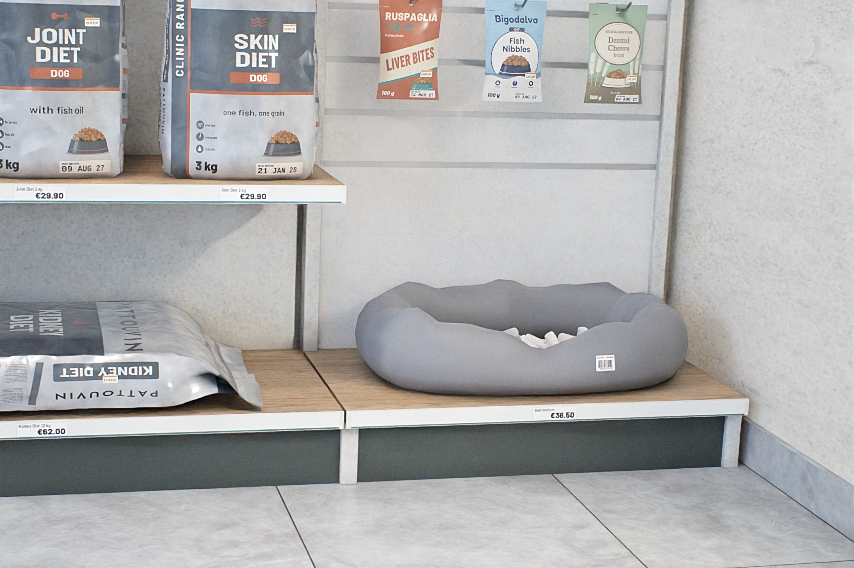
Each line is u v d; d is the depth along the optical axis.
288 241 2.988
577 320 3.038
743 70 2.891
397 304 2.842
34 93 2.470
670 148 3.126
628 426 2.800
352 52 2.944
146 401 2.540
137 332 2.608
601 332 2.784
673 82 3.098
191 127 2.554
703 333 3.074
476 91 3.019
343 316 3.046
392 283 3.057
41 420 2.500
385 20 2.844
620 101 2.995
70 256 2.891
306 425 2.611
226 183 2.553
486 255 3.094
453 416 2.673
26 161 2.493
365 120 2.977
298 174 2.626
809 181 2.651
